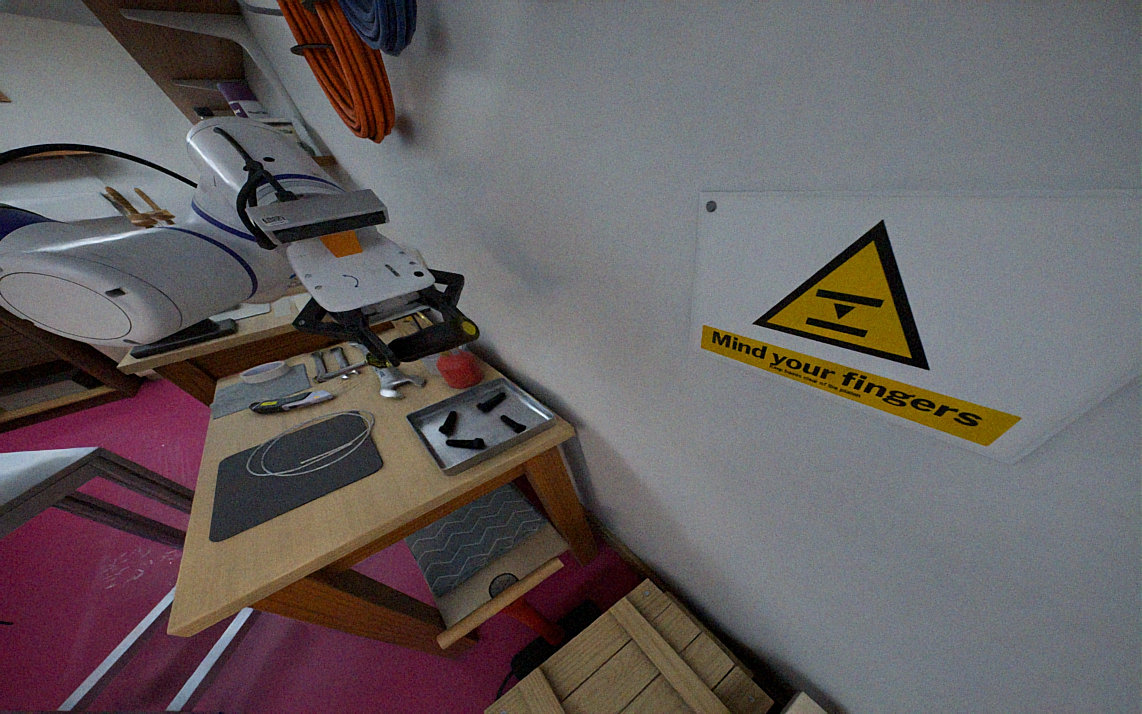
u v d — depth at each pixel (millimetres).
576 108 250
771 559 424
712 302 257
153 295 283
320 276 310
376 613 623
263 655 970
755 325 241
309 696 881
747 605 574
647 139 223
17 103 1865
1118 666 197
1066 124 112
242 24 779
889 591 302
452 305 345
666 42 183
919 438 206
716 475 404
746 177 193
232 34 778
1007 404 163
